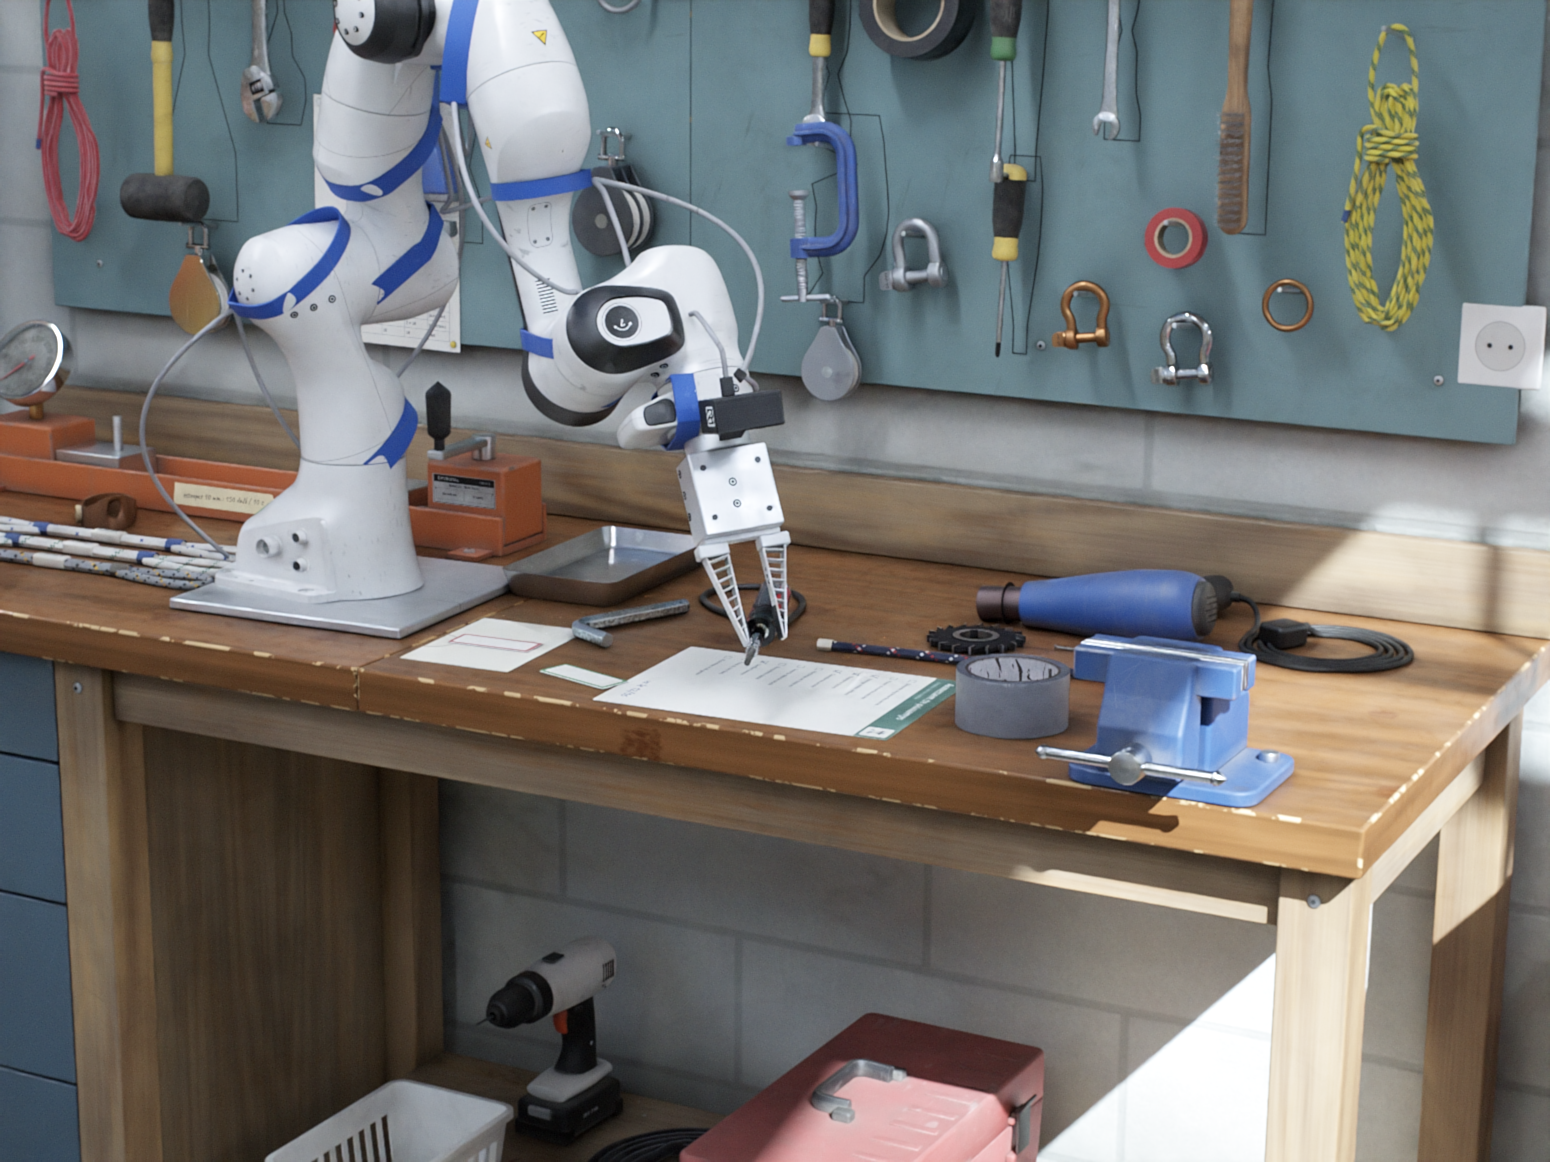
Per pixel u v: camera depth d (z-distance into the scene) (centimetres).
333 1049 352.4
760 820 265.8
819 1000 343.2
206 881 325.5
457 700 271.6
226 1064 333.0
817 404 326.4
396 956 358.9
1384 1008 309.7
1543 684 289.7
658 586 309.5
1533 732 295.6
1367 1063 312.0
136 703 298.5
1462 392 288.2
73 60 354.1
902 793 251.2
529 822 357.6
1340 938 239.6
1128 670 235.5
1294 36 288.5
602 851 353.4
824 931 340.8
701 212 275.4
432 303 299.8
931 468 321.4
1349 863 233.2
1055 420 313.1
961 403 318.0
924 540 321.2
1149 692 234.6
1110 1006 325.2
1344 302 291.9
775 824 265.1
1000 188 300.8
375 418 295.5
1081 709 265.0
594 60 326.5
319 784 343.1
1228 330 298.2
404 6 268.2
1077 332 302.0
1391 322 284.4
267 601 296.8
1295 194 291.9
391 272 293.0
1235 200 287.5
